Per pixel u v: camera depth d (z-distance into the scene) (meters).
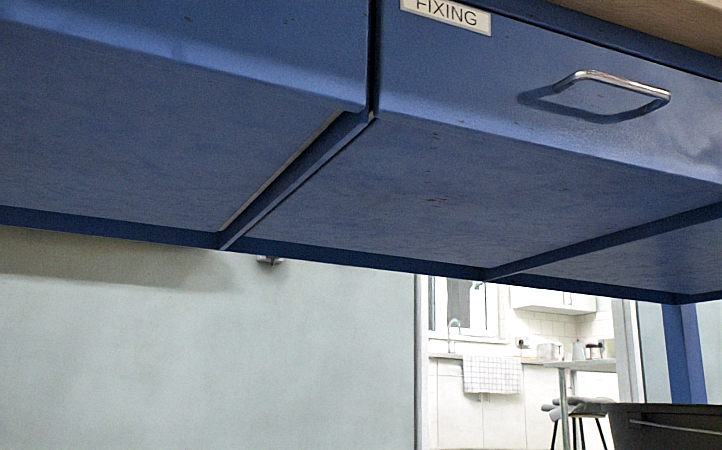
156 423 1.979
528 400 5.711
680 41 0.727
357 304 2.352
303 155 0.684
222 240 1.007
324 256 1.099
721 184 0.702
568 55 0.650
